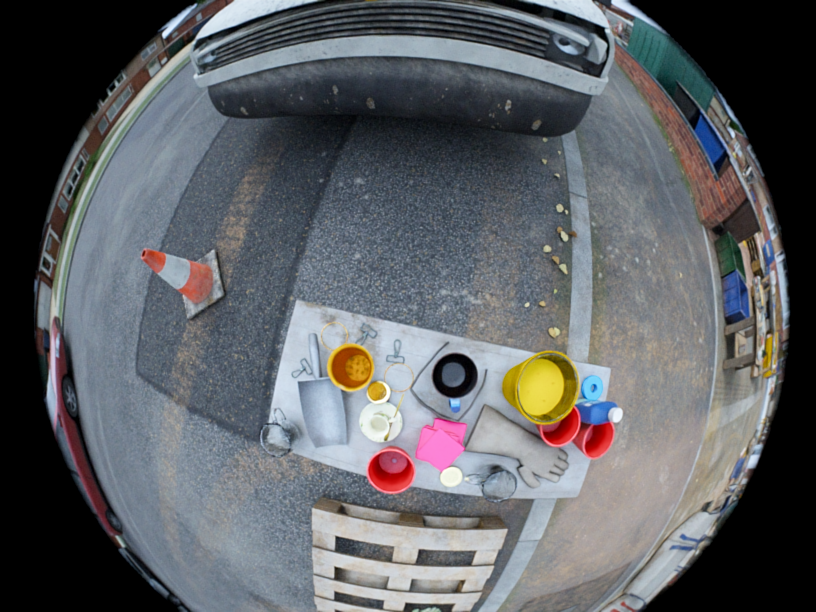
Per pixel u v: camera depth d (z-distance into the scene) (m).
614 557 0.926
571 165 1.422
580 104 0.807
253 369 1.213
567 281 1.286
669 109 1.330
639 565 0.810
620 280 1.288
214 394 1.186
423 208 1.356
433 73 0.791
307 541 1.041
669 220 1.380
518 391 0.541
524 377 0.594
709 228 1.364
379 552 1.038
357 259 1.308
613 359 1.210
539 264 1.302
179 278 1.040
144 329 1.247
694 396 1.138
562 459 0.648
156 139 1.641
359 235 1.331
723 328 1.219
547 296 1.272
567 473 0.658
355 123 1.482
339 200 1.370
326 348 0.733
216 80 0.740
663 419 1.129
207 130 1.556
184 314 1.265
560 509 1.066
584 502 1.065
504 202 1.365
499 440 0.656
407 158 1.419
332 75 0.823
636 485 1.056
